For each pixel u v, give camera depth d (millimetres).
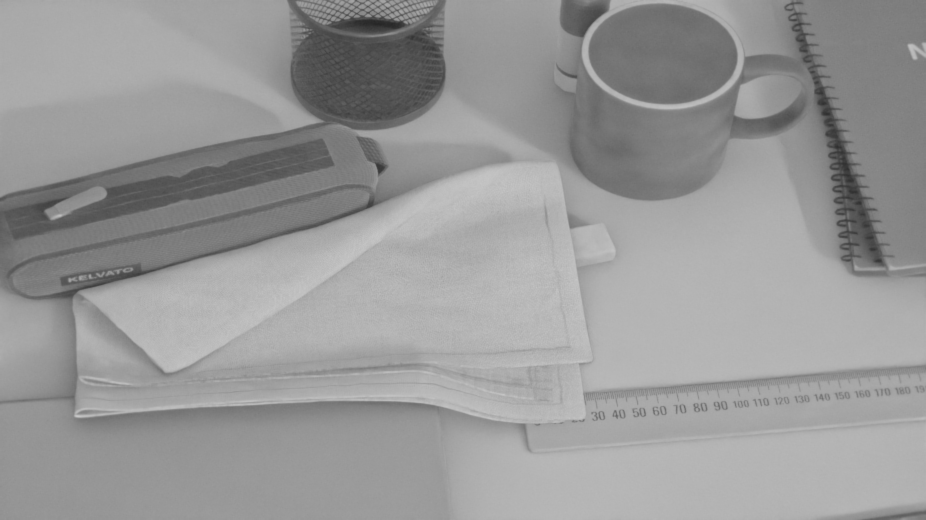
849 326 1368
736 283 1383
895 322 1370
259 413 1308
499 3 1490
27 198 1340
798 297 1378
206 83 1453
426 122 1440
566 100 1451
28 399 1322
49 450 1294
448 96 1451
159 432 1301
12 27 1473
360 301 1367
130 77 1455
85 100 1445
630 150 1369
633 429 1327
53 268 1334
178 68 1459
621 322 1367
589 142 1388
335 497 1281
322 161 1358
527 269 1367
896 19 1457
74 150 1425
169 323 1336
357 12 1463
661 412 1333
